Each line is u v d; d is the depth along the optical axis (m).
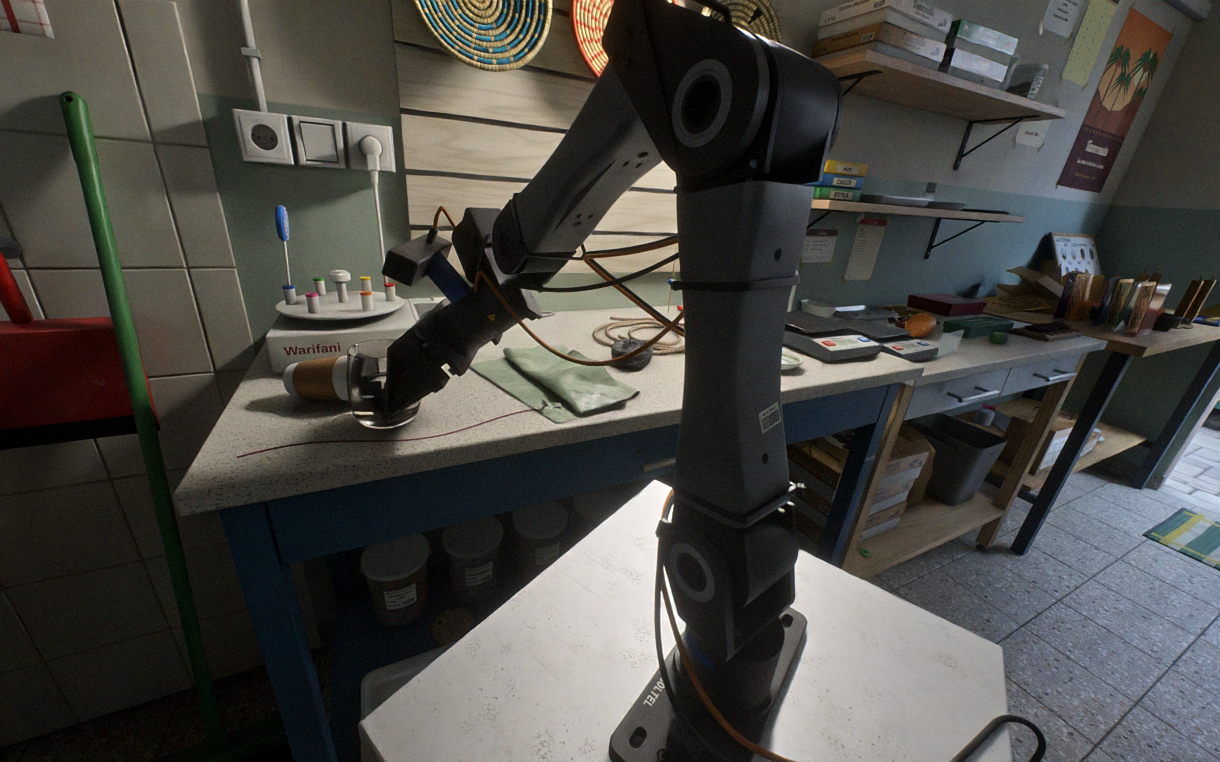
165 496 0.791
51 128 0.680
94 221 0.697
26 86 0.655
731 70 0.201
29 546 0.854
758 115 0.199
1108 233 2.269
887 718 0.317
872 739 0.304
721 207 0.230
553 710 0.308
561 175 0.333
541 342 0.430
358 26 0.792
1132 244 2.202
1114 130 2.009
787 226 0.238
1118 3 1.695
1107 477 2.302
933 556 1.685
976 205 1.769
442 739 0.288
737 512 0.261
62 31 0.651
